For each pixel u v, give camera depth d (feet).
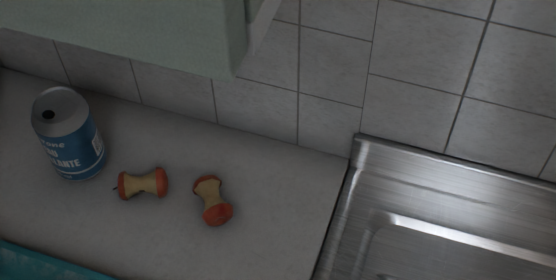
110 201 2.671
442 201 2.658
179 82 2.724
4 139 2.852
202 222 2.614
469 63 2.124
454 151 2.509
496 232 2.576
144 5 0.731
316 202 2.660
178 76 2.693
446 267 2.518
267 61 2.440
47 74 3.006
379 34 2.151
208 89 2.699
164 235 2.583
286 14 2.214
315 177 2.727
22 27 0.841
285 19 2.235
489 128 2.341
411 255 2.548
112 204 2.664
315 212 2.634
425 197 2.670
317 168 2.752
